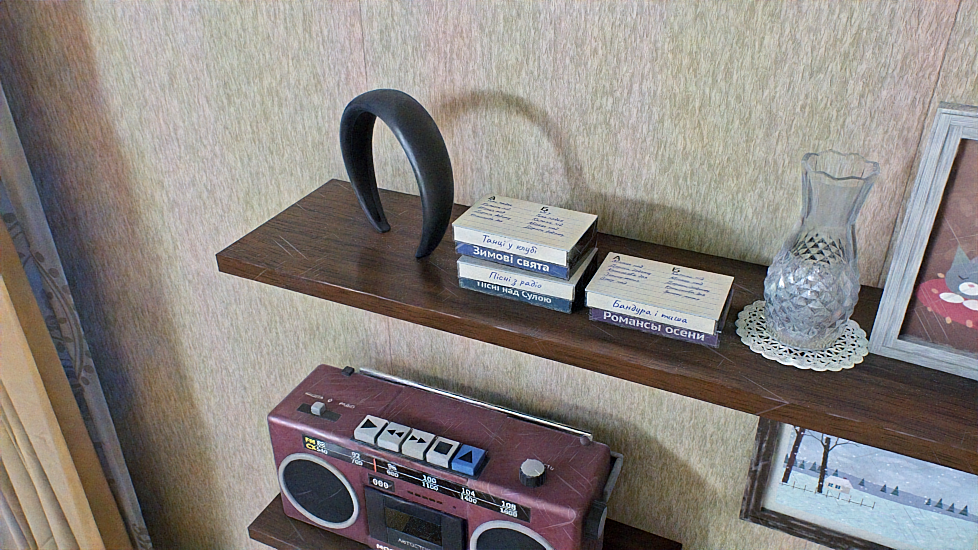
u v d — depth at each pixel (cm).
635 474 96.6
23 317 114.1
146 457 143.9
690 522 96.5
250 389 121.4
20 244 128.6
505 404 100.3
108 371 135.6
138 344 128.2
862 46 64.7
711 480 92.1
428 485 87.0
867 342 65.6
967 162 56.1
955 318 61.3
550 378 95.1
